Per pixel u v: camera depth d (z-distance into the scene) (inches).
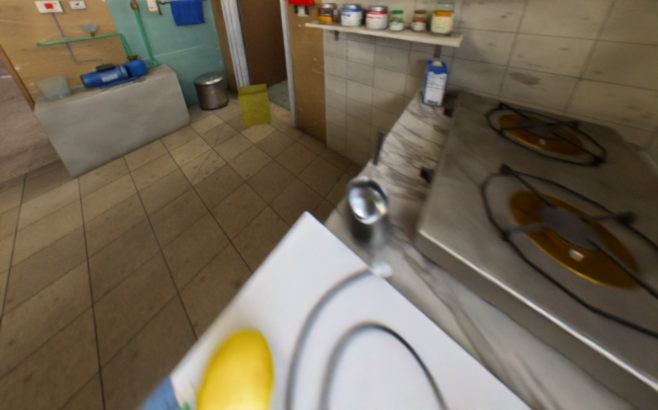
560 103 24.43
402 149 21.69
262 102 63.01
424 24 28.89
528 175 15.82
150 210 40.49
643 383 7.77
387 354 8.70
